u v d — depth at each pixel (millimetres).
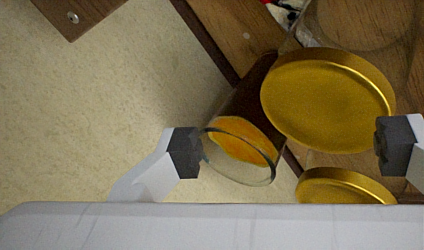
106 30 297
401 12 254
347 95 188
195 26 371
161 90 332
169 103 337
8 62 242
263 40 339
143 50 321
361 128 201
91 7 182
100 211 106
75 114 271
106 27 297
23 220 110
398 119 120
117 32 304
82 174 271
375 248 78
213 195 366
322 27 296
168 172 137
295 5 274
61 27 213
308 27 303
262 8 312
